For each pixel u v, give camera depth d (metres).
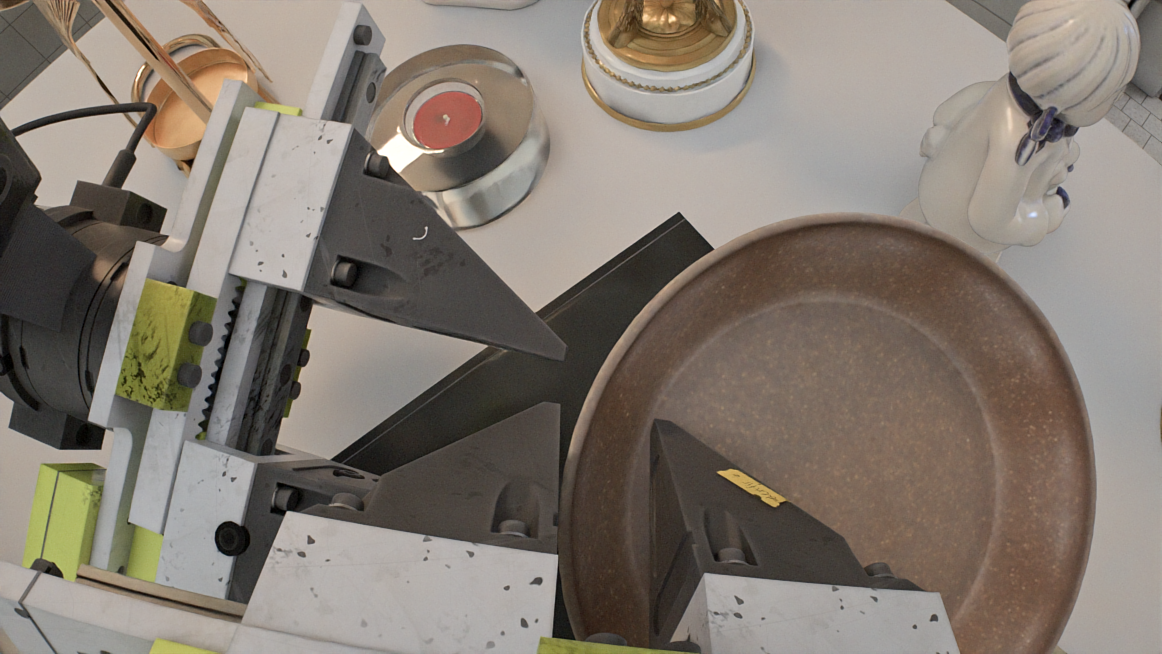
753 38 0.373
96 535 0.155
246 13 0.469
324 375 0.362
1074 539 0.174
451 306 0.172
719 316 0.178
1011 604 0.180
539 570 0.104
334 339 0.369
